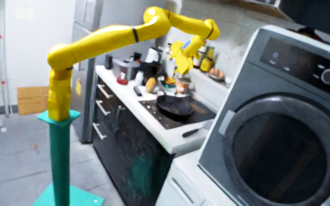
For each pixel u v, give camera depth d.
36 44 1.748
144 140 1.053
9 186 1.242
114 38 0.704
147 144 1.033
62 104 0.796
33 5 1.558
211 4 1.398
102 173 1.633
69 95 0.812
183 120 1.068
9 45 1.596
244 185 0.594
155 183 1.011
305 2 0.934
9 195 1.185
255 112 0.547
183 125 1.020
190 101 1.338
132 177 1.207
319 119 0.423
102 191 1.479
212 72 1.342
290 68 0.487
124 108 1.188
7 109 1.793
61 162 0.944
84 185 1.475
